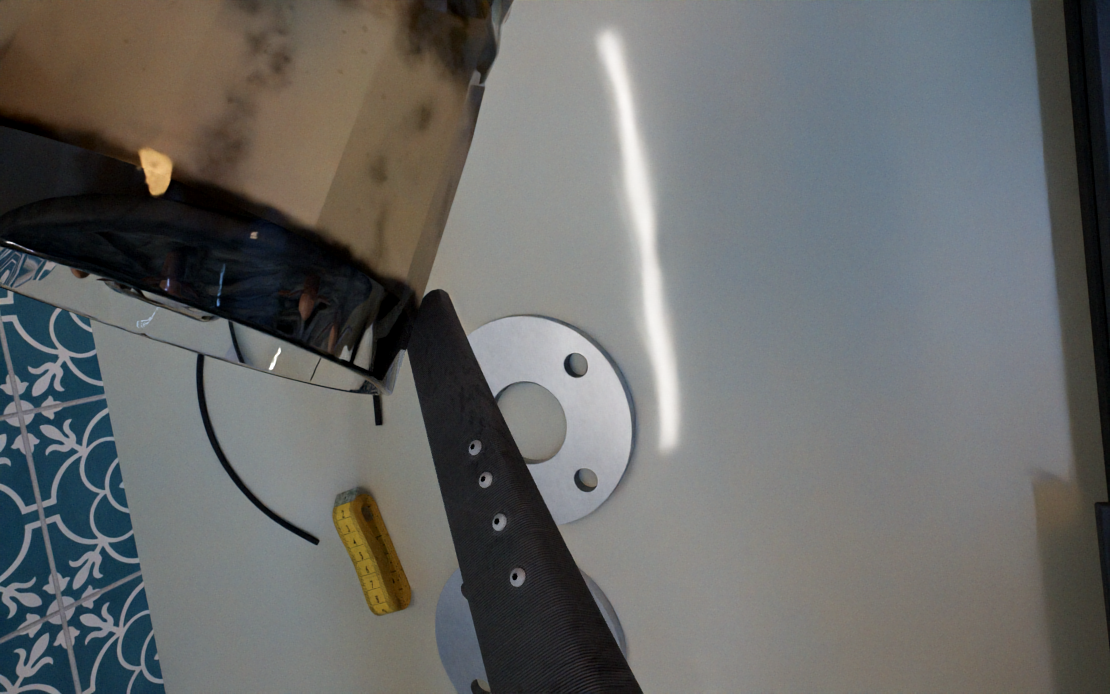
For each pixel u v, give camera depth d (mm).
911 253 326
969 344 322
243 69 91
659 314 373
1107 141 270
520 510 99
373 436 450
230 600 516
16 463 474
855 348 340
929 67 314
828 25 326
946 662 343
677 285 367
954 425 328
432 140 116
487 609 95
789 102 336
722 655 384
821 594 361
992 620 333
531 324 390
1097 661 320
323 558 479
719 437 369
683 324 369
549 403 402
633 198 370
